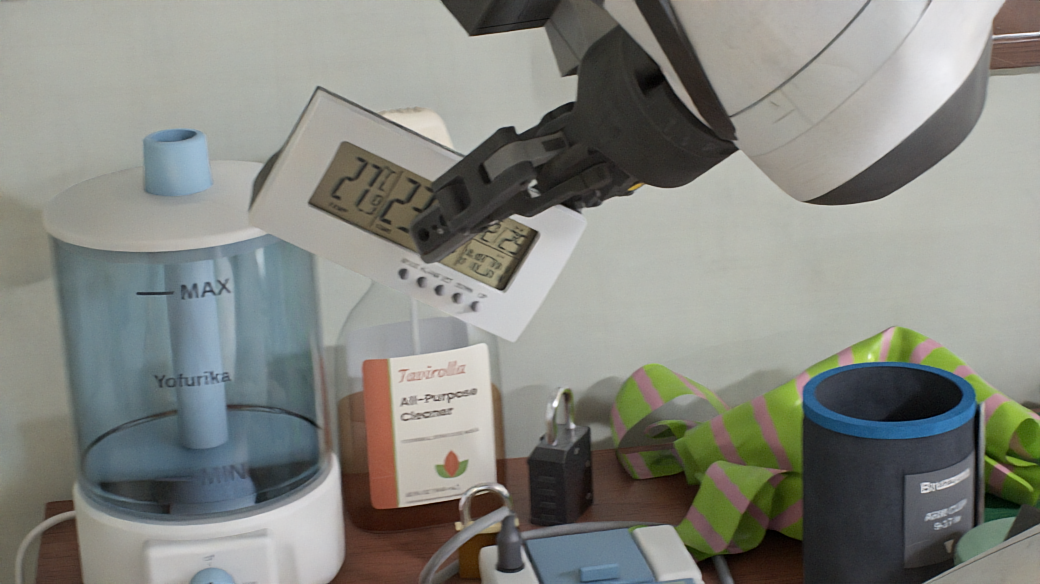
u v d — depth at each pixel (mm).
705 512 1538
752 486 1507
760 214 1684
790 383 1569
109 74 1587
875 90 832
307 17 1592
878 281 1713
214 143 1612
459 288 1110
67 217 1407
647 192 1667
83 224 1392
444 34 1609
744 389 1727
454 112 1628
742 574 1504
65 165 1603
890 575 1395
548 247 1110
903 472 1372
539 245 1109
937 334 1734
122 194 1427
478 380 1560
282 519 1442
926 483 1376
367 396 1544
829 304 1714
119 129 1600
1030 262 1725
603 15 1050
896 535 1385
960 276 1721
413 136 1080
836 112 835
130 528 1432
